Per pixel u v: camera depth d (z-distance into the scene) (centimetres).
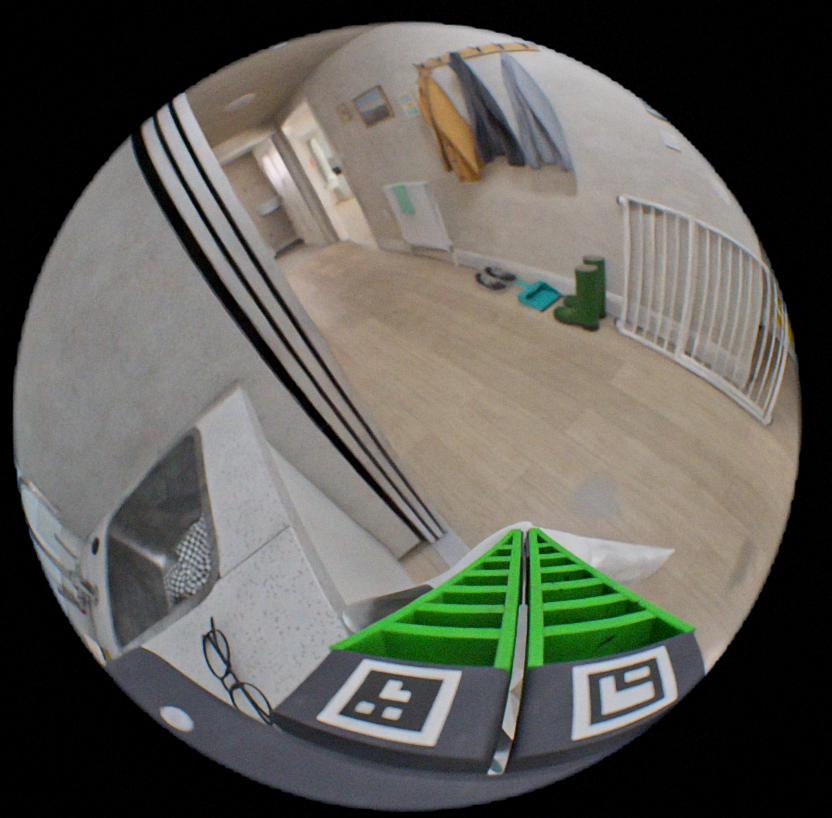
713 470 87.5
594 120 77.6
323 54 116.0
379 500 95.9
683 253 94.0
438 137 148.4
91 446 42.5
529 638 5.2
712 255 78.3
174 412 51.9
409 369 187.7
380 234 329.2
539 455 126.1
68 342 32.0
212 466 42.5
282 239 580.8
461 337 190.2
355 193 298.8
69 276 26.4
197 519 60.3
